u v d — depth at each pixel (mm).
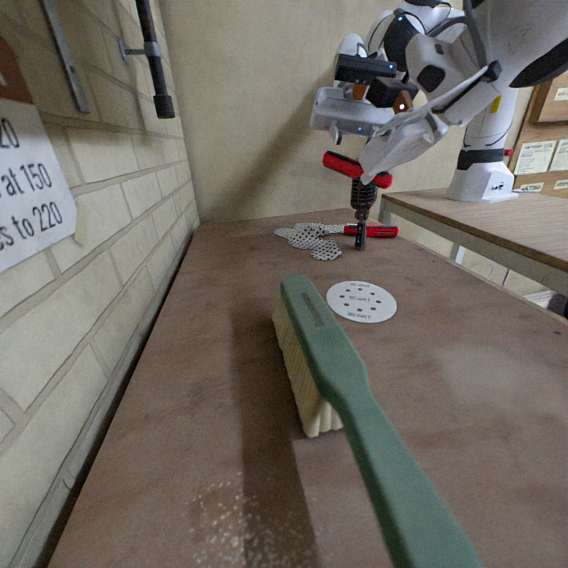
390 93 349
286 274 520
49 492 208
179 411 264
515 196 788
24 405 194
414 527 117
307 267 542
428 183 1205
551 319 345
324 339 231
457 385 267
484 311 371
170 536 179
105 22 402
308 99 965
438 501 124
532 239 503
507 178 774
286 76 920
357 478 201
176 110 865
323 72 935
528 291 1673
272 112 963
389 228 647
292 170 1070
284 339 316
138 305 410
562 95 1075
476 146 748
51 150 249
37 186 227
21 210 207
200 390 285
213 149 984
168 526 184
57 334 235
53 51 271
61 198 256
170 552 172
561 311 1722
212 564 165
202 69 870
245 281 507
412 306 394
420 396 259
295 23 859
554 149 1228
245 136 983
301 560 164
